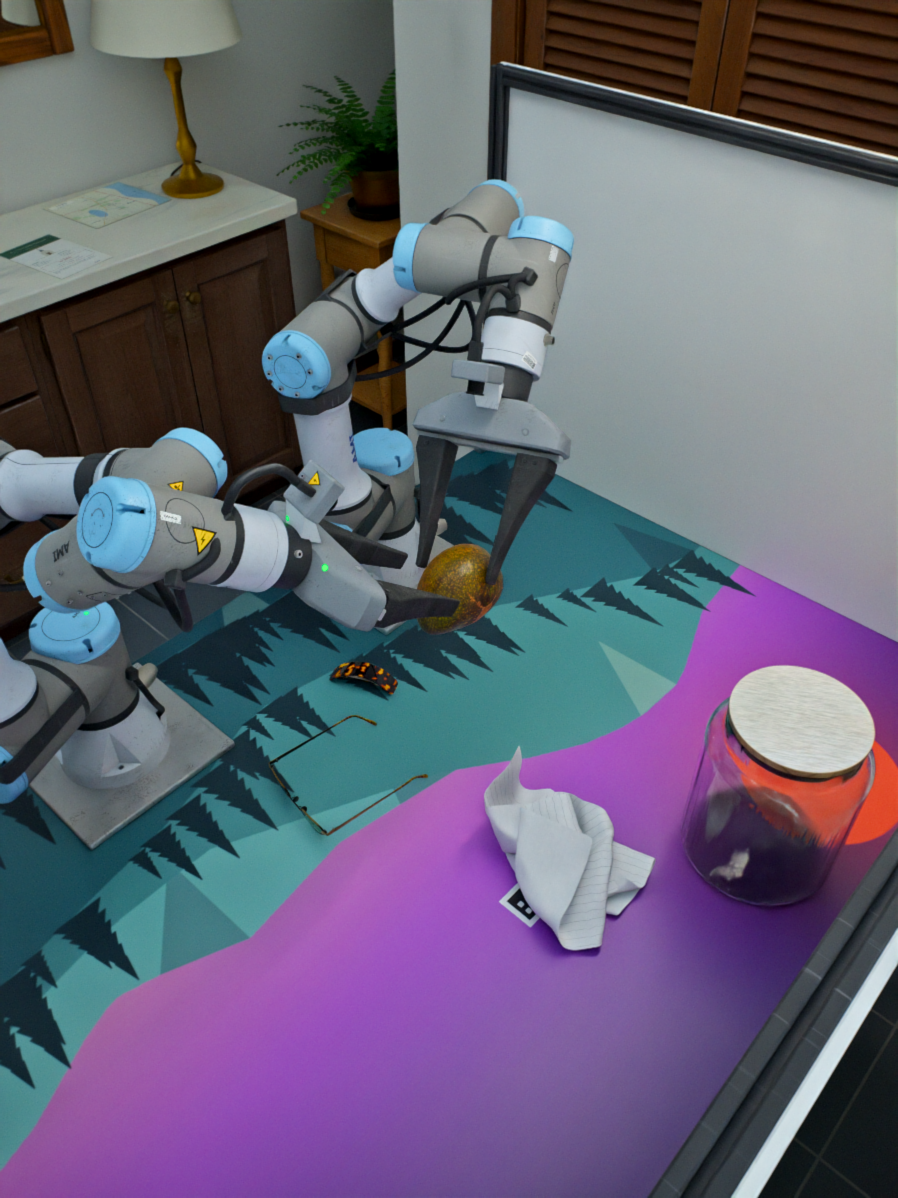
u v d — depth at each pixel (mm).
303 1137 870
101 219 2321
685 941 1011
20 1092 896
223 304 2432
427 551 942
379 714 1233
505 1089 901
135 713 1118
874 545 1284
